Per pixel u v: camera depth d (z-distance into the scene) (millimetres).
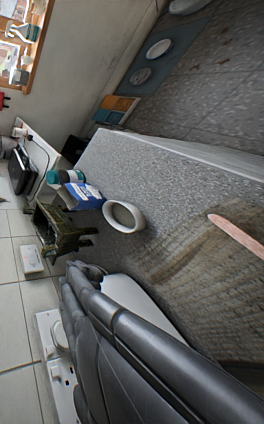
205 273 233
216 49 680
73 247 427
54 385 272
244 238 197
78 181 497
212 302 224
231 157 374
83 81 1118
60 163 1332
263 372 181
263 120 551
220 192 226
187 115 757
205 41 716
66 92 1151
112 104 1142
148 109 937
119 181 388
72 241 414
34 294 415
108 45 991
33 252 502
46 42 927
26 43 1017
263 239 189
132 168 358
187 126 753
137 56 1035
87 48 983
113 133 418
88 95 1196
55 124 1323
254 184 199
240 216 206
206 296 230
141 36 978
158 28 921
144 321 60
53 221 421
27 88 1041
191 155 304
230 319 207
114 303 69
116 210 376
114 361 58
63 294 106
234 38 632
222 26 668
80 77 1095
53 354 305
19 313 374
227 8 658
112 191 405
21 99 1131
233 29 637
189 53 769
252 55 586
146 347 53
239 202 208
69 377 283
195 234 246
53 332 327
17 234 583
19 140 1048
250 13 599
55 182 487
